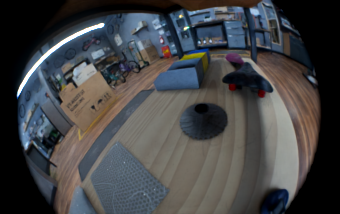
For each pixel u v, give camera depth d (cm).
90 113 115.5
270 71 60.7
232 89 27.0
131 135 30.5
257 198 5.8
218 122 21.4
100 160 25.6
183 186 14.3
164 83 44.0
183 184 14.6
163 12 48.0
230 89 27.6
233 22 113.9
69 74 227.4
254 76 18.2
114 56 427.1
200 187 13.1
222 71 43.3
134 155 23.7
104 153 27.8
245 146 15.0
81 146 80.1
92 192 15.4
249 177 10.1
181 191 13.6
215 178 13.3
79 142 90.1
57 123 138.4
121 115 93.5
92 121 119.3
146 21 243.5
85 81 100.6
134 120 36.6
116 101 138.6
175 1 23.7
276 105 16.2
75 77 85.9
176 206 11.4
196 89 37.8
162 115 32.8
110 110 120.2
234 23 114.5
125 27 286.5
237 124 19.6
